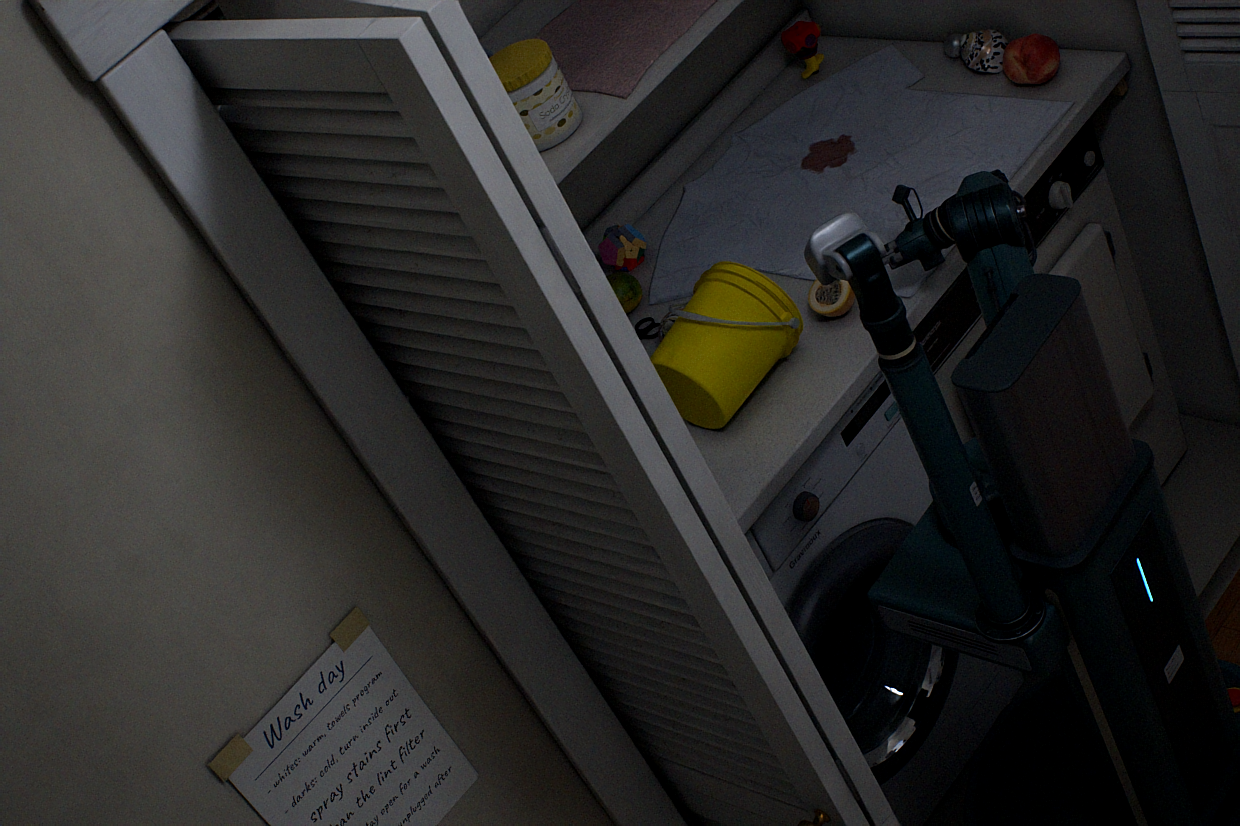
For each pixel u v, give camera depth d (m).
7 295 1.458
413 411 1.750
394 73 1.358
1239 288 2.978
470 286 1.551
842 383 2.612
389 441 1.737
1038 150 2.842
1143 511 2.246
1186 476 3.416
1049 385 2.059
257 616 1.692
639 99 2.531
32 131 1.446
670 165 3.217
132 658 1.606
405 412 1.743
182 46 1.522
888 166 2.977
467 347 1.633
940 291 2.715
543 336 1.521
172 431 1.590
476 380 1.679
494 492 1.847
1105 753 2.425
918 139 3.000
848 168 3.023
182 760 1.664
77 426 1.524
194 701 1.661
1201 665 2.436
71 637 1.559
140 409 1.563
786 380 2.672
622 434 1.567
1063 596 2.201
